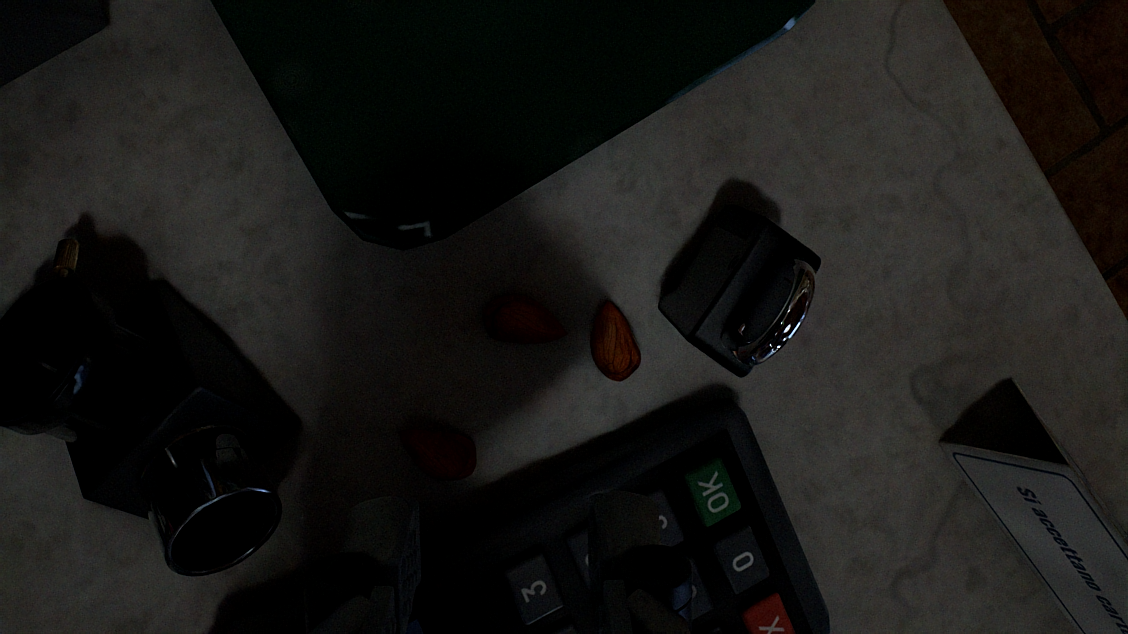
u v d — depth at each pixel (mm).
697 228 331
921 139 343
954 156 344
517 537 287
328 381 312
